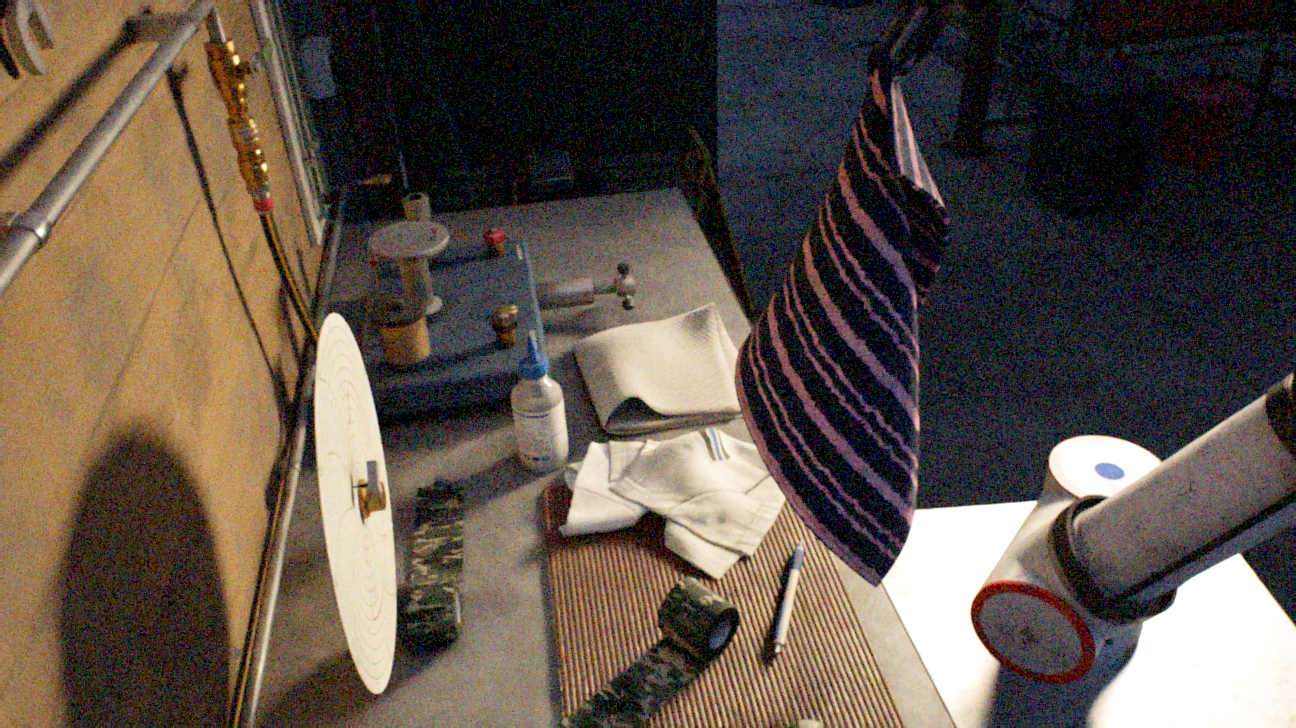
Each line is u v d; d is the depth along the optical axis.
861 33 5.378
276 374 1.104
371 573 0.750
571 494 1.055
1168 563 0.830
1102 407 2.555
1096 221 3.421
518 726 0.825
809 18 5.664
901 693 0.835
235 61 0.883
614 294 1.413
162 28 0.784
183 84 0.905
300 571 0.984
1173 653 1.098
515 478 1.088
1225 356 2.720
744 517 1.004
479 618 0.924
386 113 3.014
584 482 1.048
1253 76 4.555
